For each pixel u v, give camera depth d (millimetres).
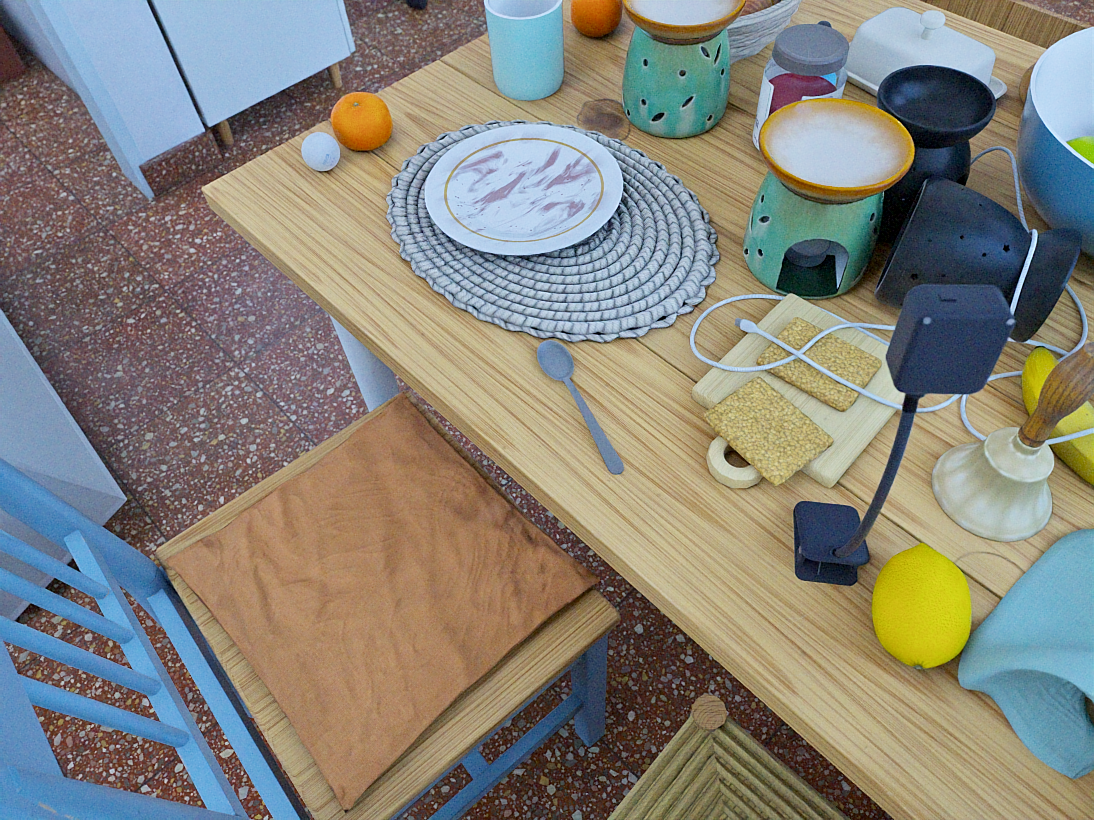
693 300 714
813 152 665
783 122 675
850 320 702
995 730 504
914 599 498
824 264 734
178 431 1597
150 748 1249
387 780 779
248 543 897
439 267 750
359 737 776
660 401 661
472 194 799
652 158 841
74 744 1257
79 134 2186
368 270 763
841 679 526
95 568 768
